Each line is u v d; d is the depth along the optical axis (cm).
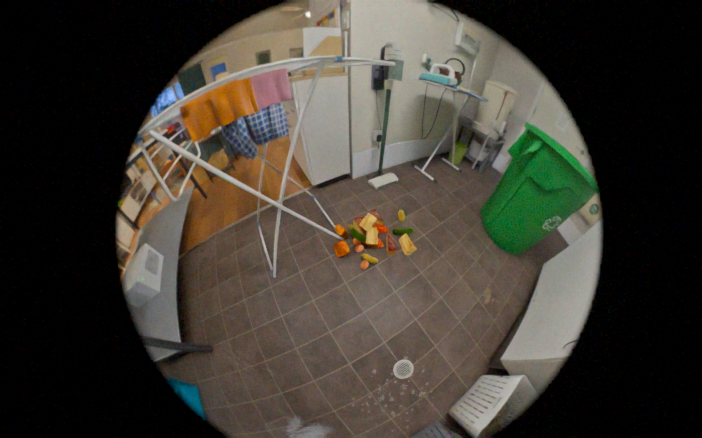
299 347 63.4
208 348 50.7
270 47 186.8
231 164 146.0
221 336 59.7
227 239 98.1
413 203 119.8
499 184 87.9
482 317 69.5
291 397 47.3
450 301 77.0
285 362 58.0
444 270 88.0
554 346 20.9
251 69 18.6
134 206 101.9
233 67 178.1
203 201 125.2
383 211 114.1
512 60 59.6
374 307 76.7
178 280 74.0
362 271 88.2
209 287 75.7
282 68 33.5
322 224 106.7
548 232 61.1
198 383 37.4
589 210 58.0
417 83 87.3
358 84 73.5
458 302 76.2
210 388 38.5
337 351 63.6
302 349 62.9
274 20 101.4
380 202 119.4
